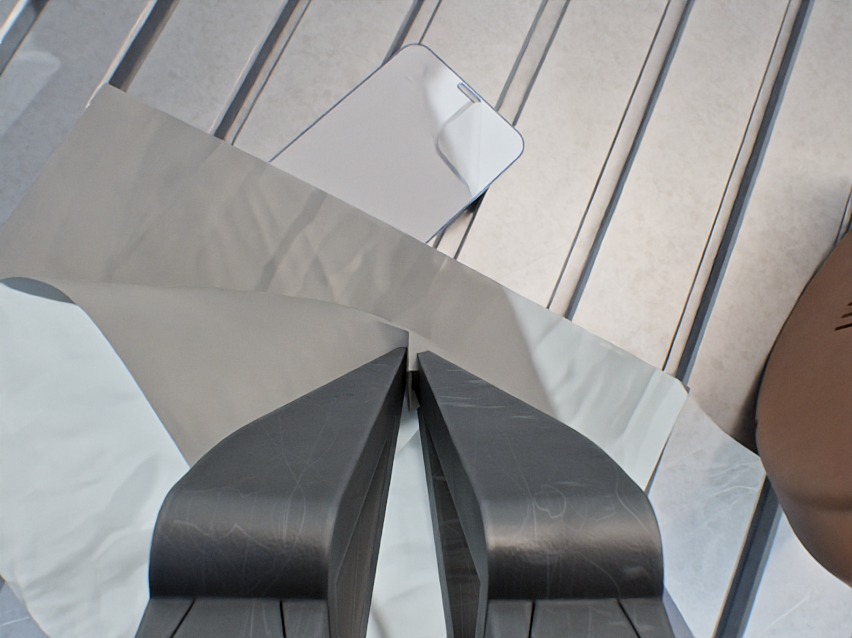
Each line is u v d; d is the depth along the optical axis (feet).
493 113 0.870
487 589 0.230
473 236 0.838
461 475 0.278
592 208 0.895
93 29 0.868
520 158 0.861
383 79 0.872
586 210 0.854
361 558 0.352
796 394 0.694
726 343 0.827
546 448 0.286
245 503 0.235
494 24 0.897
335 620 0.248
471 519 0.257
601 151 0.869
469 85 0.876
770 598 0.770
